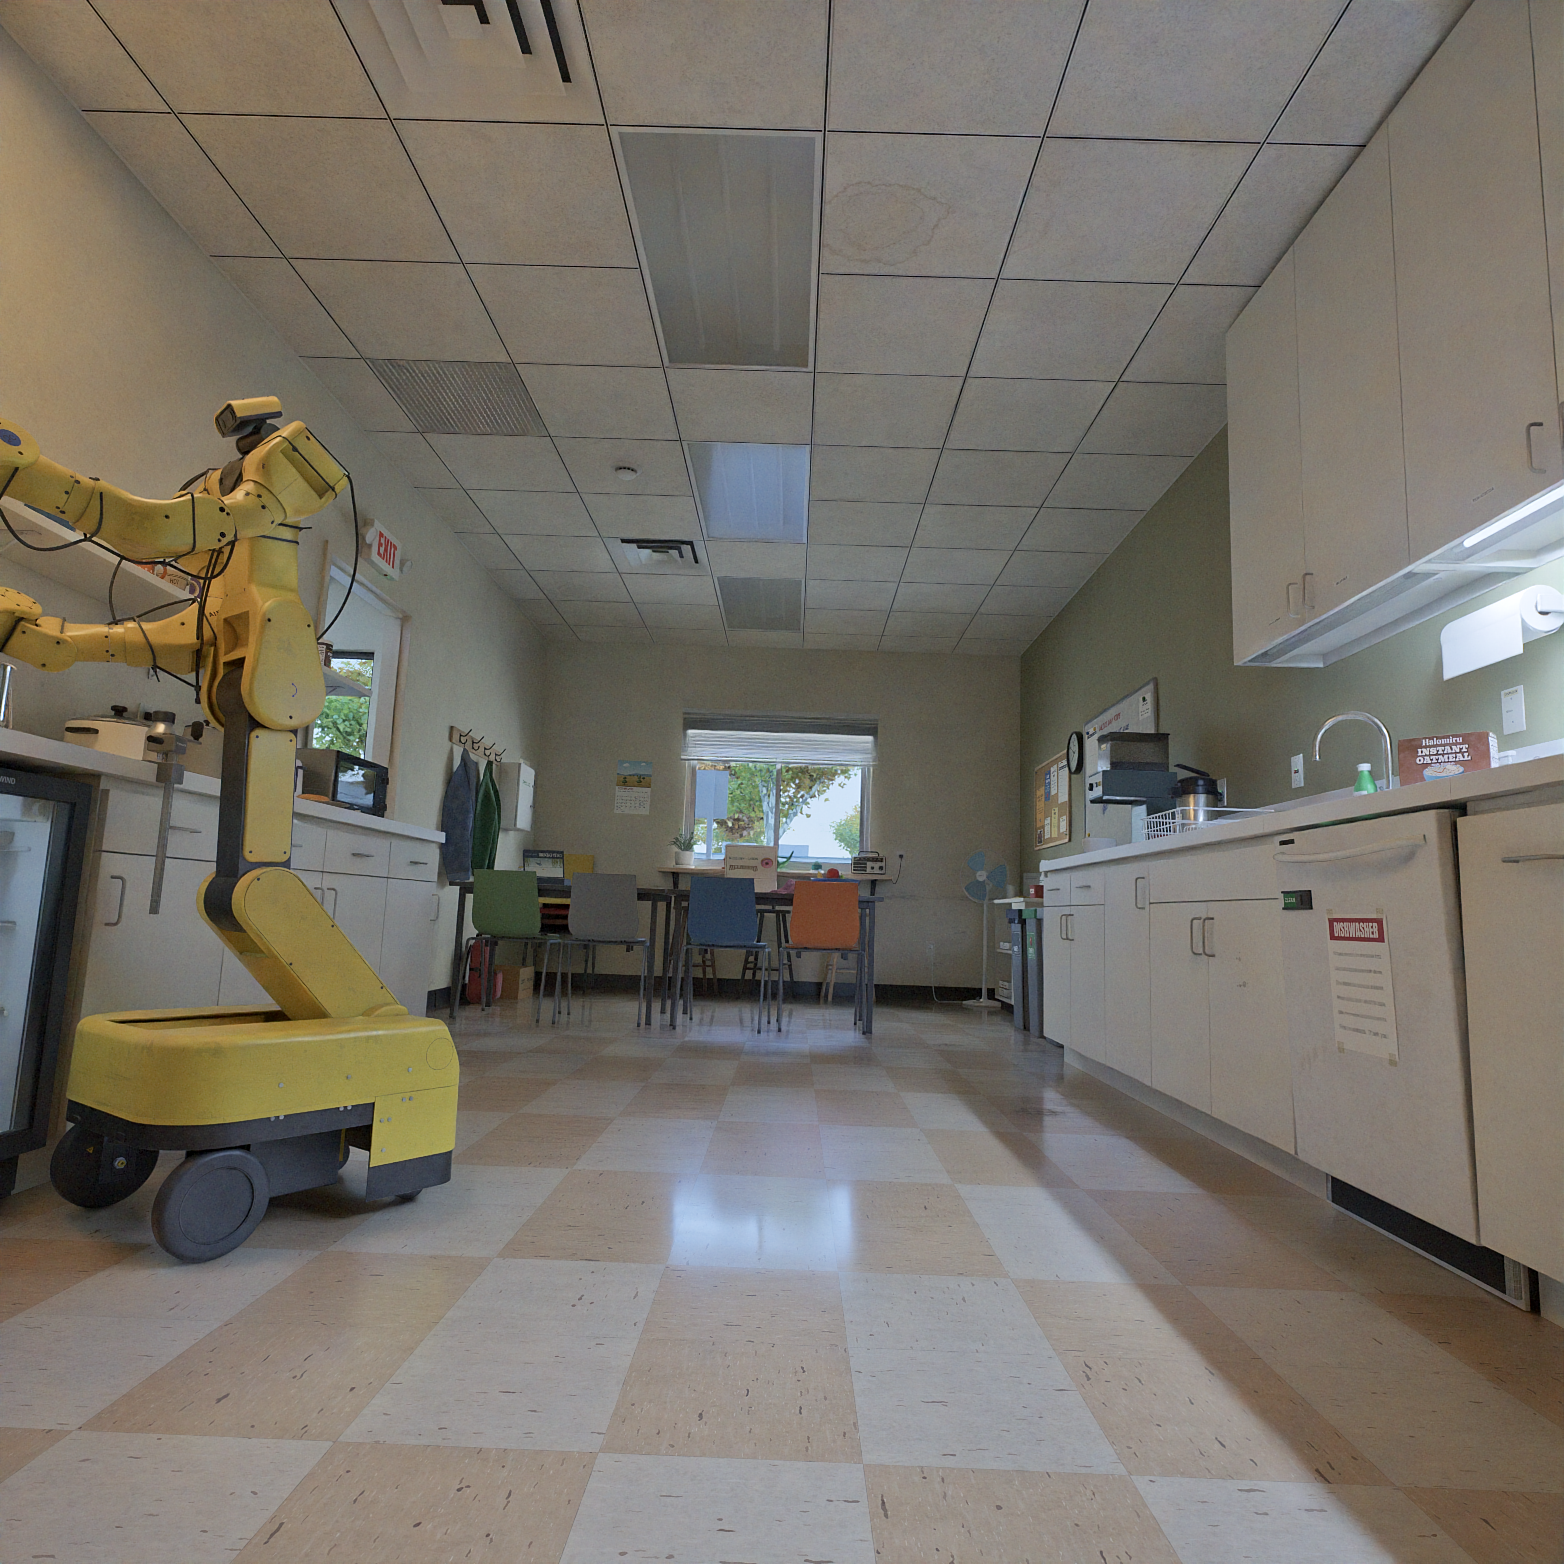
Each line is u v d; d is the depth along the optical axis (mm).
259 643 1911
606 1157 2455
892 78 2541
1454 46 2311
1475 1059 1676
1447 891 1739
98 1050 1781
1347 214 2751
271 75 2602
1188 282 3304
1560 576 2325
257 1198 1726
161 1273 1604
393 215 3116
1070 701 6484
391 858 3571
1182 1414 1261
